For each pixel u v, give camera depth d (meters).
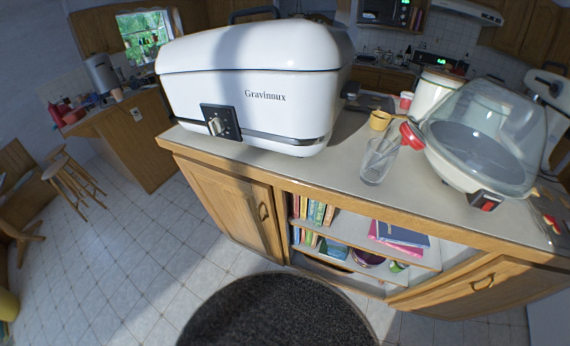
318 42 0.218
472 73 1.471
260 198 0.476
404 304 0.628
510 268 0.244
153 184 1.502
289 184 0.367
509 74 1.219
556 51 0.578
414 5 1.342
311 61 0.223
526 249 0.193
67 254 0.926
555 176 0.331
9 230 0.642
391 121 0.570
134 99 1.119
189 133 0.528
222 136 0.398
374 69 1.545
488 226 0.245
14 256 0.706
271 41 0.229
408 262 0.476
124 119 1.101
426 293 0.490
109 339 0.592
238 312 0.828
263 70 0.265
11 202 0.828
